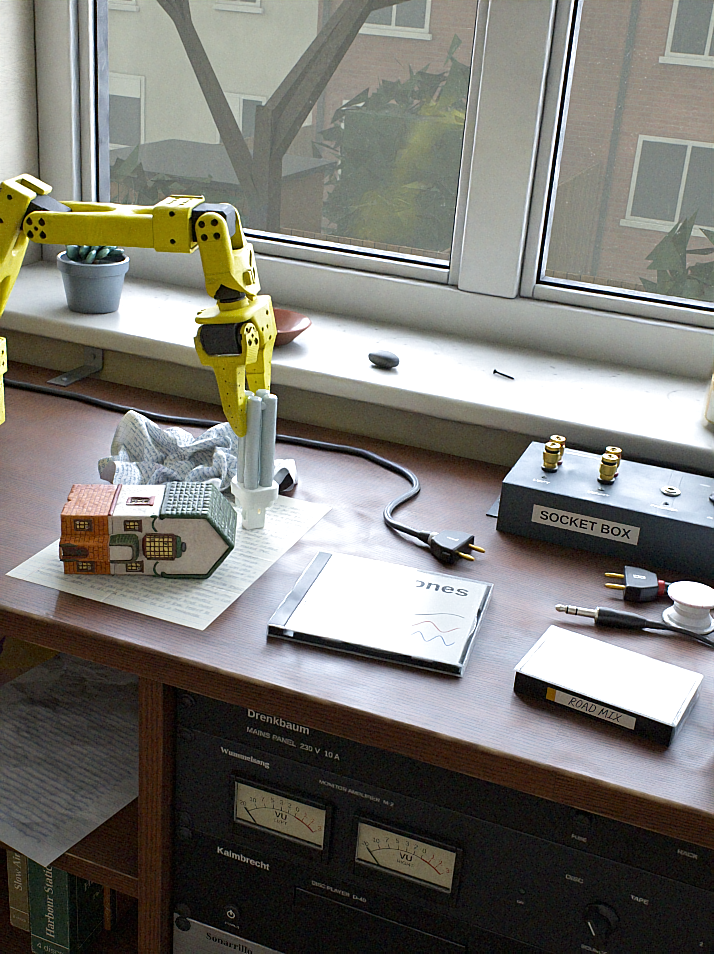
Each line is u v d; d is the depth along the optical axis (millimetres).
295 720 770
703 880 722
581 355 1301
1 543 921
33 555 907
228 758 833
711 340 1243
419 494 1070
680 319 1263
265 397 931
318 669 789
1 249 905
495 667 808
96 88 1441
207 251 881
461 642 818
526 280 1311
